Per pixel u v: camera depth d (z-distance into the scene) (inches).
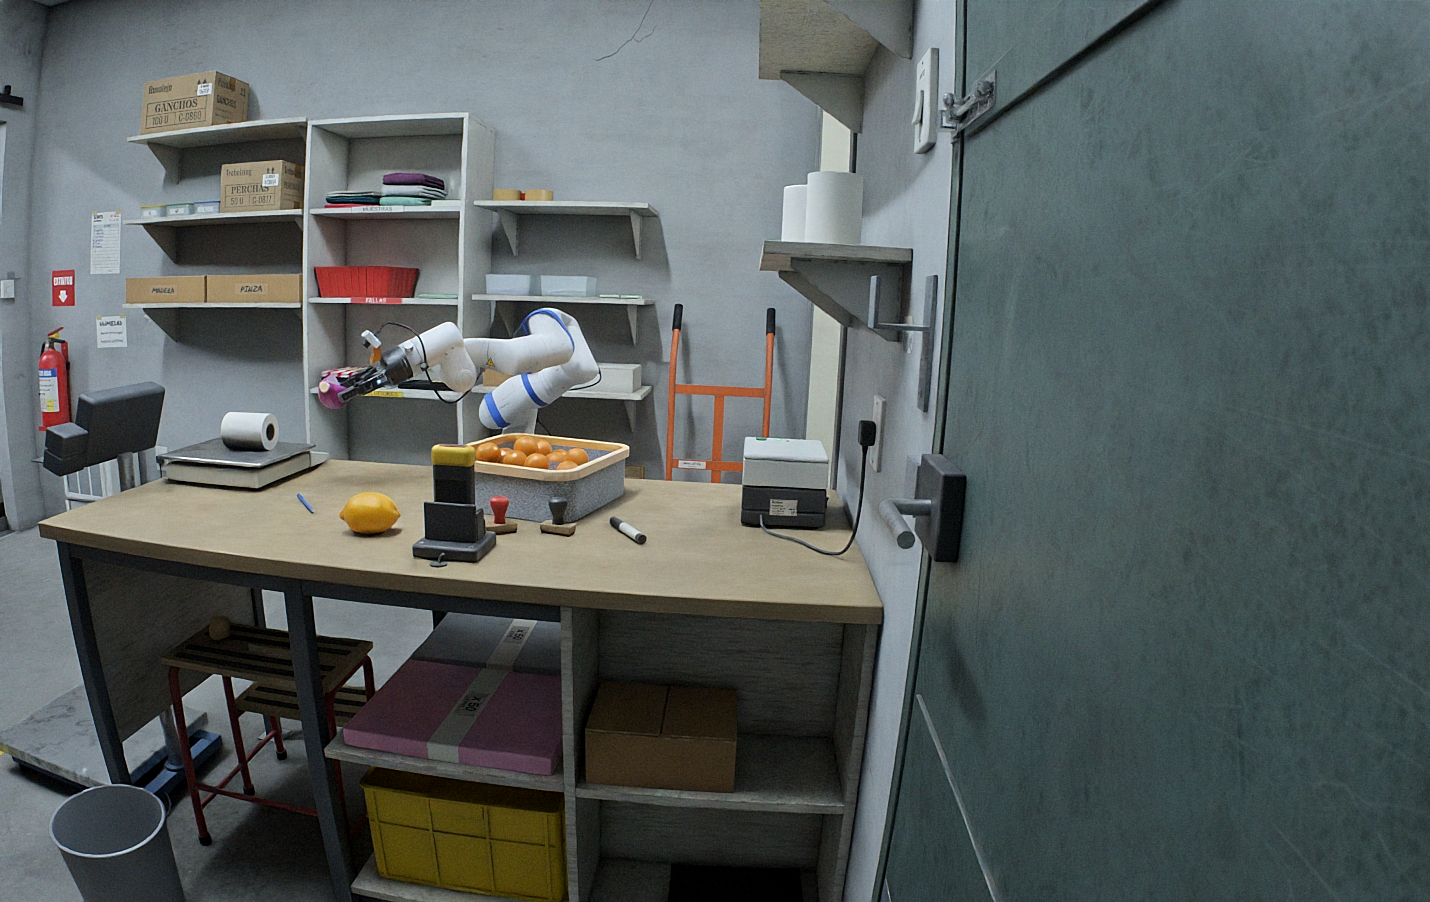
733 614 43.85
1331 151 9.24
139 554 45.69
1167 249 14.64
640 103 115.70
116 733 51.01
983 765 24.18
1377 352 8.48
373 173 119.06
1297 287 10.35
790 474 56.81
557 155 117.63
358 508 49.94
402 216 116.10
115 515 49.84
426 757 48.89
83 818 45.51
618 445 65.93
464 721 51.72
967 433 29.53
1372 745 7.69
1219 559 12.32
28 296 126.46
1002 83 24.96
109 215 122.82
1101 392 17.80
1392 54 7.55
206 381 126.84
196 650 57.05
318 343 115.07
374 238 120.79
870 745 44.18
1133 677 15.03
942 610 31.47
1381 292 8.36
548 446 65.33
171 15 116.14
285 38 116.27
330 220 115.40
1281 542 10.55
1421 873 6.22
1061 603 19.37
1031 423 22.58
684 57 114.19
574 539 52.96
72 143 120.91
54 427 51.53
